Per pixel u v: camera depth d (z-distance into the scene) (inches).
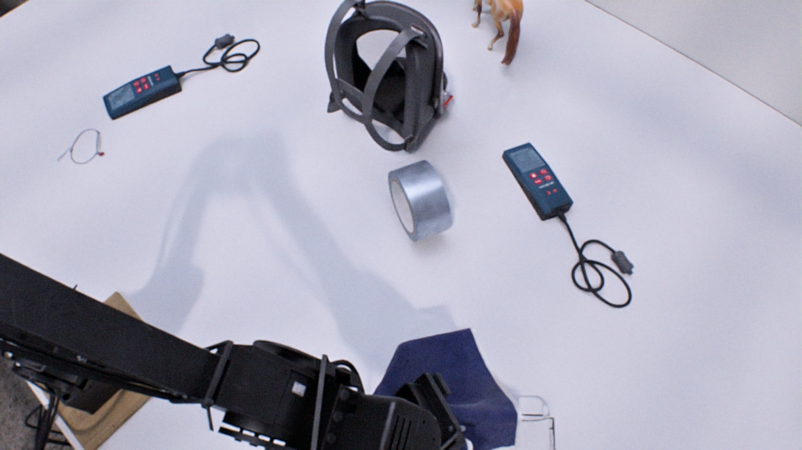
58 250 28.29
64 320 10.66
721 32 33.54
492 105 33.86
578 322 26.59
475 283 27.63
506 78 35.10
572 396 24.71
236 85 34.54
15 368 17.98
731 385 24.89
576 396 24.71
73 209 29.64
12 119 33.13
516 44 32.90
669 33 36.45
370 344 25.95
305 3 38.84
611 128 33.07
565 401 24.60
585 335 26.24
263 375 13.81
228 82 34.68
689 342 26.04
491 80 34.98
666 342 26.04
